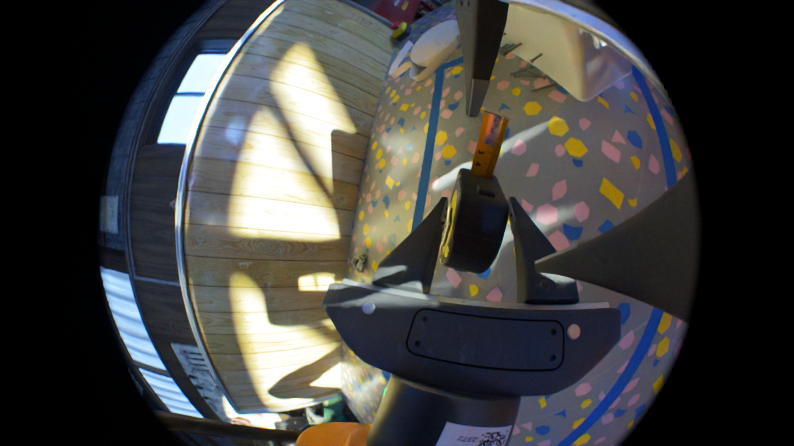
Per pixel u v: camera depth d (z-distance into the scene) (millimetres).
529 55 157
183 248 258
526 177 220
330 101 466
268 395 450
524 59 183
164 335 399
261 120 350
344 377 656
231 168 331
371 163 556
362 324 67
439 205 120
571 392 115
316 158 492
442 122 345
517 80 208
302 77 380
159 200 412
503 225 104
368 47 472
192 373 529
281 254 476
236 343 381
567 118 156
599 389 78
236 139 318
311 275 552
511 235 238
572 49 61
